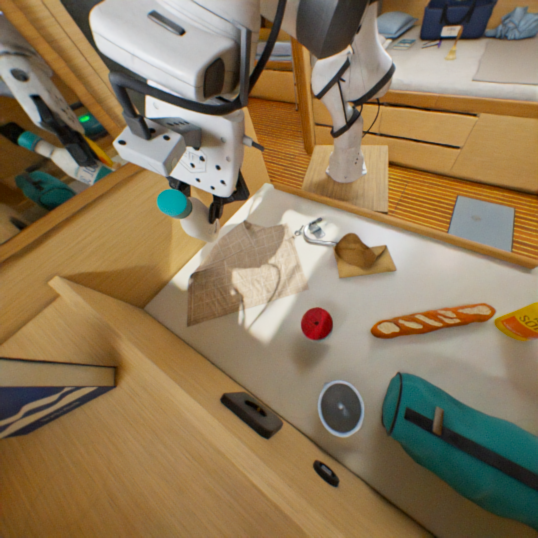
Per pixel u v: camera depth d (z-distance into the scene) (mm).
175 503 206
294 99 2790
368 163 941
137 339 294
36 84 258
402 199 1675
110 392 268
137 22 127
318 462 255
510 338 384
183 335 453
